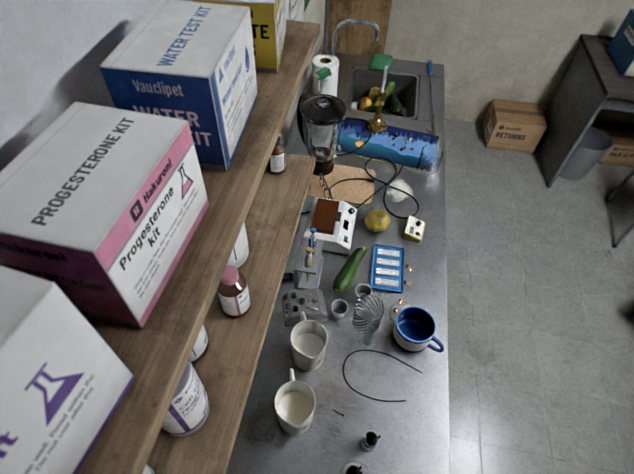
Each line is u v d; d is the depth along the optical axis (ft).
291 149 5.380
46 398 0.786
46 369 0.766
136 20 1.781
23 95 1.281
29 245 0.940
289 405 3.181
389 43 9.758
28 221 0.947
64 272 1.008
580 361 6.770
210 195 1.514
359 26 6.896
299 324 3.421
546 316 7.279
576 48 9.076
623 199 9.171
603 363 6.758
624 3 8.294
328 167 5.082
